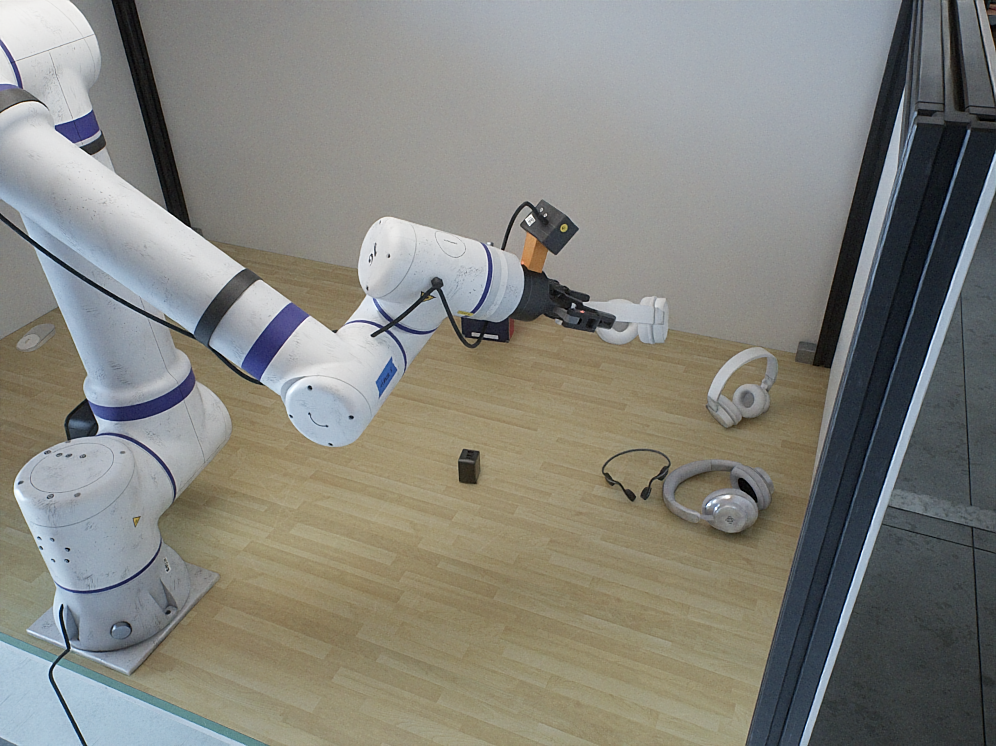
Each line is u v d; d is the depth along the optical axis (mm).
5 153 895
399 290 977
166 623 1301
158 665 1258
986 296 3726
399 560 1425
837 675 2118
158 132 2323
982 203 436
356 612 1334
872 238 1404
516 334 2038
